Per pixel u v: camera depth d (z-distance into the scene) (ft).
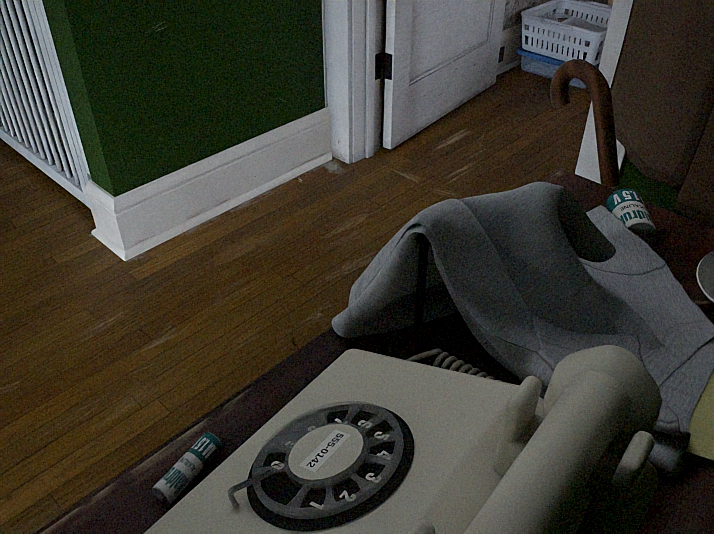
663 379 1.479
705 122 3.362
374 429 1.172
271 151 6.810
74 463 4.224
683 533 1.207
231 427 1.411
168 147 5.912
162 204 6.064
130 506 1.255
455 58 8.037
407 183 7.083
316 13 6.509
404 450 1.100
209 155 6.306
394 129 7.497
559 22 8.869
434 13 7.287
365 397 1.271
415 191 6.950
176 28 5.436
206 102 6.004
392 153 7.630
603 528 0.937
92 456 4.270
